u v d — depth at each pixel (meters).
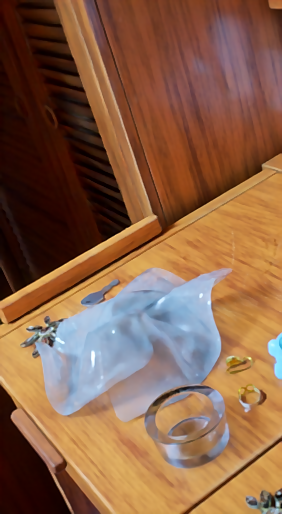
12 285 1.762
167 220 0.915
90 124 0.933
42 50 0.958
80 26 0.804
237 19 0.883
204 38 0.866
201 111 0.894
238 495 0.515
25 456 1.276
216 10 0.863
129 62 0.822
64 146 1.045
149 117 0.857
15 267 1.752
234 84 0.909
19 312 0.807
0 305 0.796
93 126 0.931
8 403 1.292
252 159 0.960
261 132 0.955
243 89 0.919
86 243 1.193
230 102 0.914
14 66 1.057
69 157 1.052
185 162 0.904
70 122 1.004
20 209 1.480
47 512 1.289
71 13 0.807
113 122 0.859
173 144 0.887
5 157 1.358
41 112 1.055
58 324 0.758
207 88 0.889
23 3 0.931
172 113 0.873
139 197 0.908
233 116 0.923
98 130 0.931
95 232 1.124
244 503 0.507
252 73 0.919
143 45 0.825
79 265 0.830
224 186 0.948
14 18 0.958
